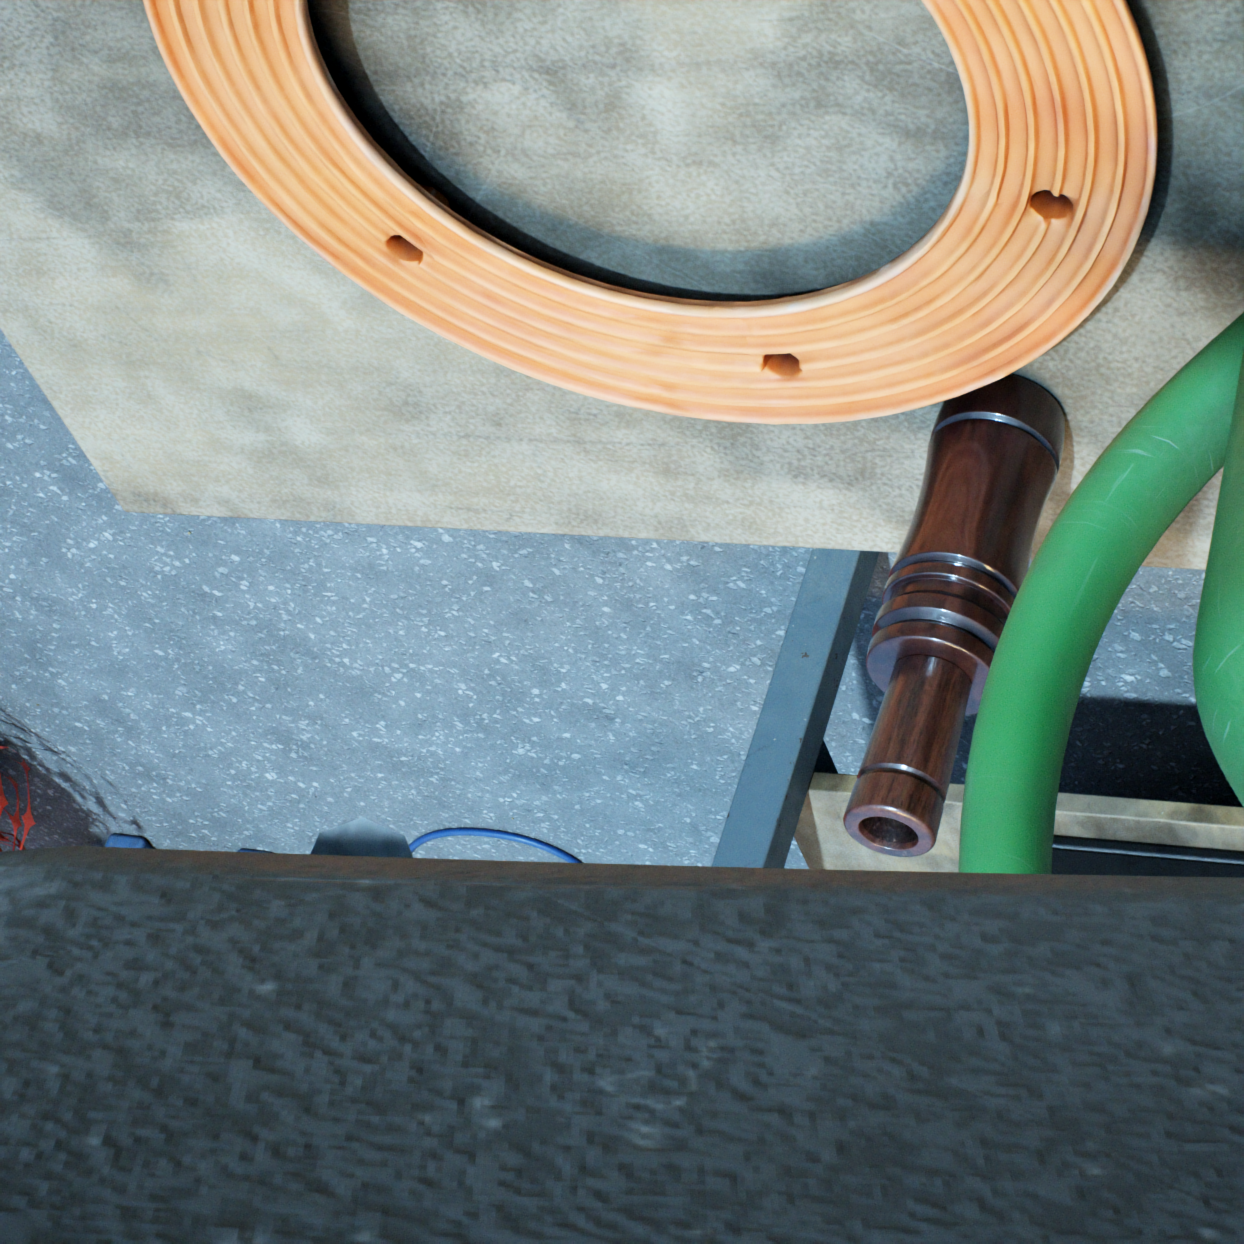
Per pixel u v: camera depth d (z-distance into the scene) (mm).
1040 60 616
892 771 680
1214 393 626
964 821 581
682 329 732
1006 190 655
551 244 752
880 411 736
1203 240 676
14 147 784
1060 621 603
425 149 735
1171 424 623
